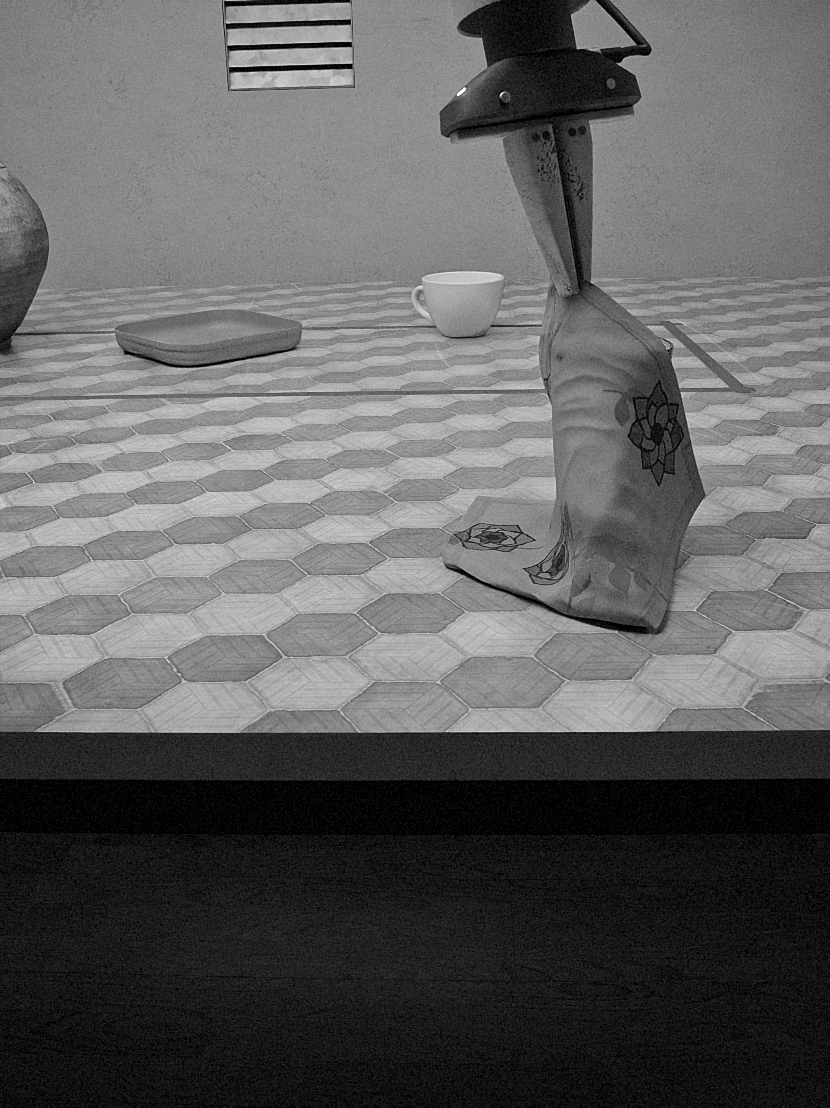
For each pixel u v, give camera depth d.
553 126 0.583
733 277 1.630
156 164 1.712
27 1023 1.285
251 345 1.141
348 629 0.542
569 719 0.458
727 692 0.475
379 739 0.453
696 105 1.645
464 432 0.868
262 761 0.459
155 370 1.108
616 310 0.581
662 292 1.506
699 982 1.326
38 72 1.665
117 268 1.778
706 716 0.457
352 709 0.469
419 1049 1.241
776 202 1.695
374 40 1.629
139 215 1.744
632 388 0.564
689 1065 1.209
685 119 1.654
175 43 1.642
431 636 0.533
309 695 0.481
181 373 1.091
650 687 0.481
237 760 0.459
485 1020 1.279
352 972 1.357
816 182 1.681
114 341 1.259
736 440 0.833
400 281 1.651
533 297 1.485
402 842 1.600
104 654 0.522
